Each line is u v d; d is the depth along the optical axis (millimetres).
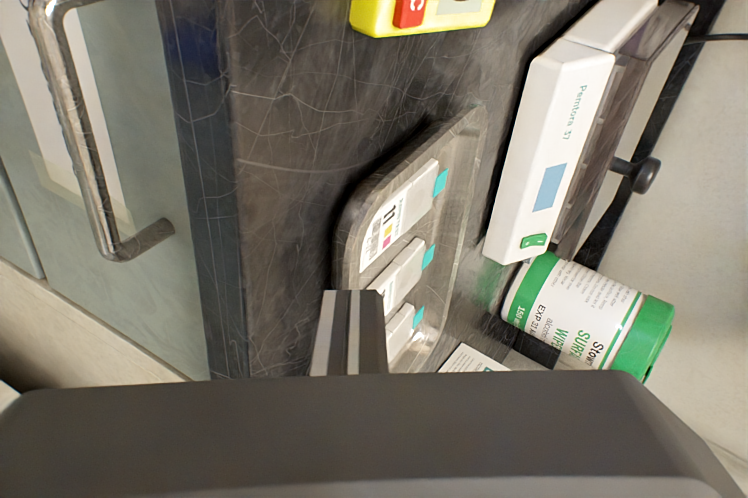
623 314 712
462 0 251
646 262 843
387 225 320
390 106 290
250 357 284
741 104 689
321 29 221
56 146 343
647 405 93
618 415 90
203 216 242
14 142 368
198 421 89
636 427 88
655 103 714
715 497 81
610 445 85
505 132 465
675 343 885
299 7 207
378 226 310
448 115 356
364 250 309
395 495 78
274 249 258
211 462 82
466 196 380
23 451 85
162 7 193
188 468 81
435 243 412
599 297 725
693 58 672
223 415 90
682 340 876
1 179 406
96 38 275
